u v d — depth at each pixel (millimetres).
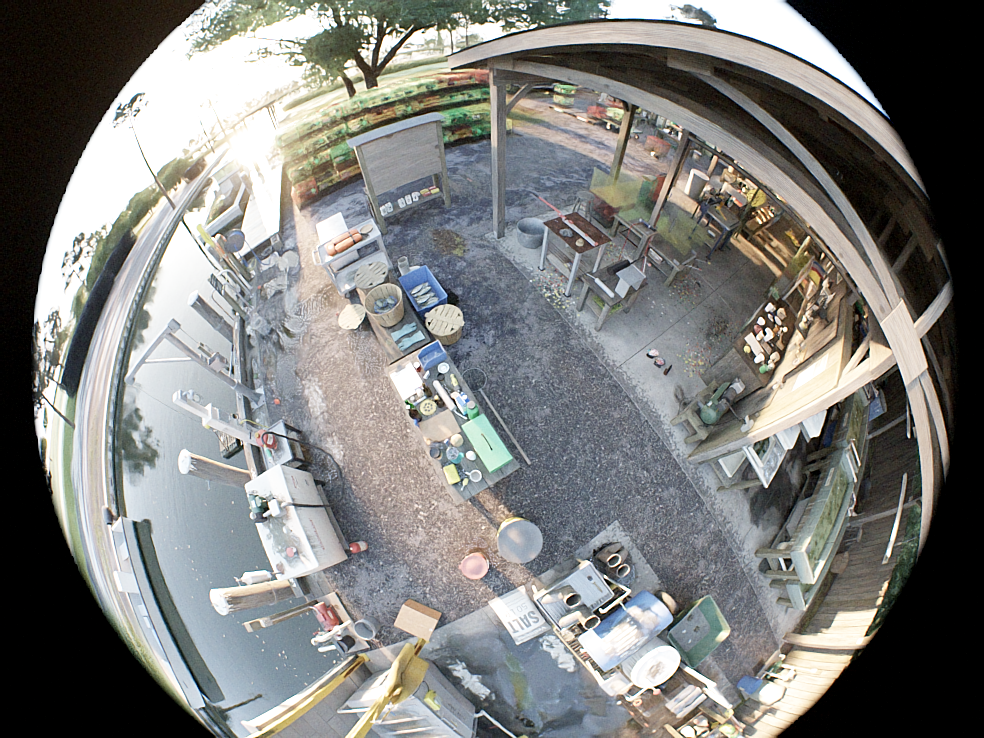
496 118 2664
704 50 500
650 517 2645
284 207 5653
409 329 3207
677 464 2894
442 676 1780
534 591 2209
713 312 3897
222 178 6831
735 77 1040
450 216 4846
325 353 3598
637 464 2927
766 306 2898
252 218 5260
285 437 2500
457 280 4108
